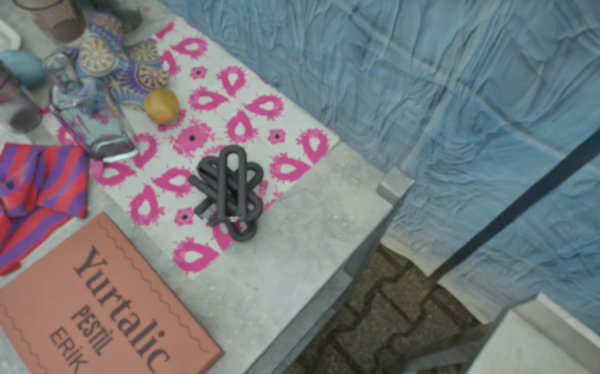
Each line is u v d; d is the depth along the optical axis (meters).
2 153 0.575
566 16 0.547
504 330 0.553
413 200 1.121
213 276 0.508
